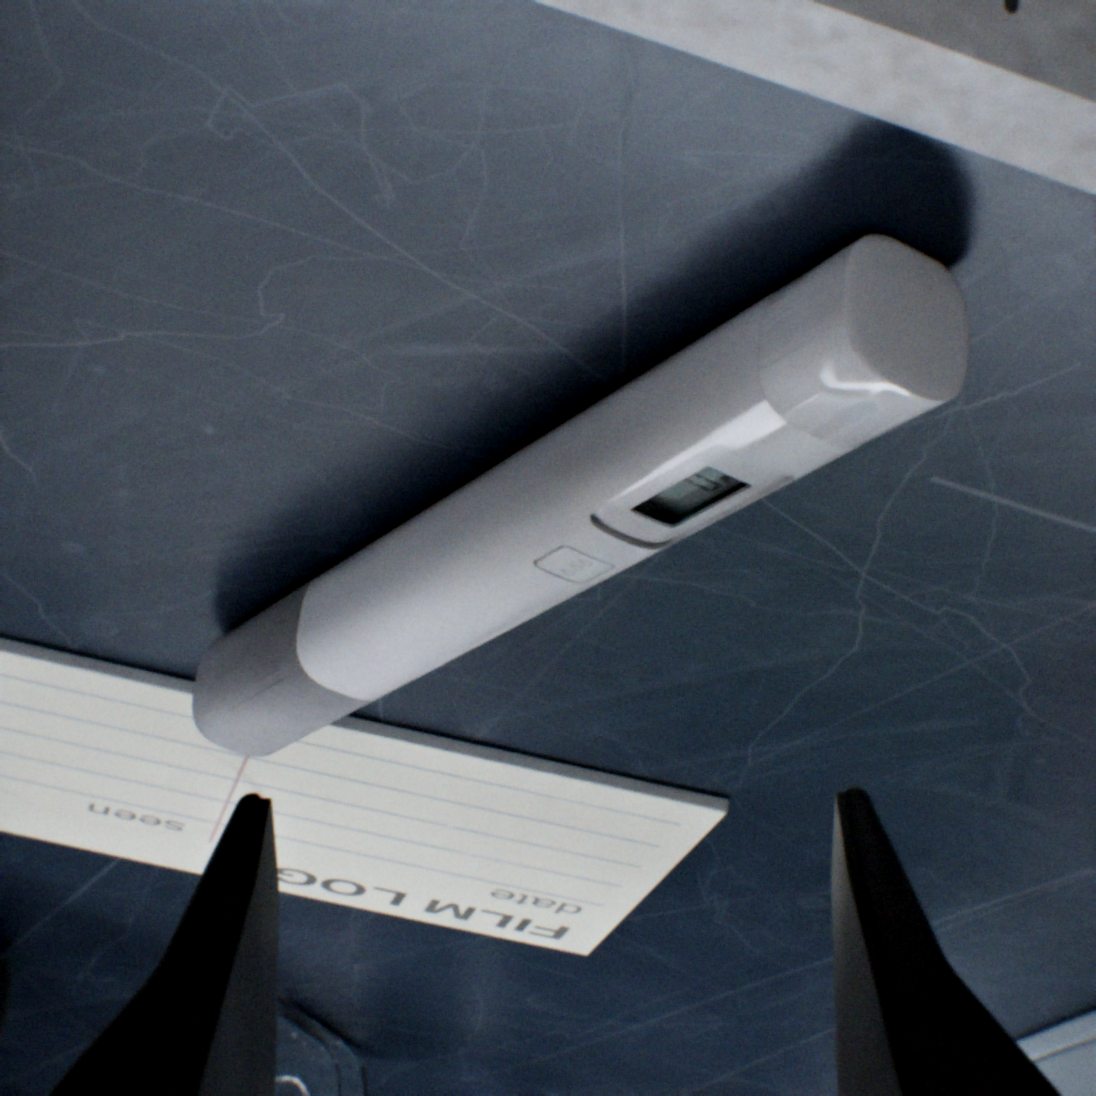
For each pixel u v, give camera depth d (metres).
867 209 0.268
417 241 0.285
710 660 0.372
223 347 0.311
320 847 0.458
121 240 0.292
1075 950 0.462
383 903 0.481
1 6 0.256
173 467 0.341
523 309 0.294
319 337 0.306
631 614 0.362
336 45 0.255
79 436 0.336
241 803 0.251
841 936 0.247
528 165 0.269
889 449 0.312
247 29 0.255
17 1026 0.608
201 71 0.262
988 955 0.470
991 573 0.337
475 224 0.280
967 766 0.394
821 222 0.271
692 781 0.414
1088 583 0.335
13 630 0.396
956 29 0.242
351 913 0.496
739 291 0.285
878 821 0.247
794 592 0.349
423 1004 0.544
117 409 0.328
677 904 0.467
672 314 0.291
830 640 0.361
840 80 0.249
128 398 0.325
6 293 0.306
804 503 0.326
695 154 0.264
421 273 0.291
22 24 0.258
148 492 0.348
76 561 0.371
